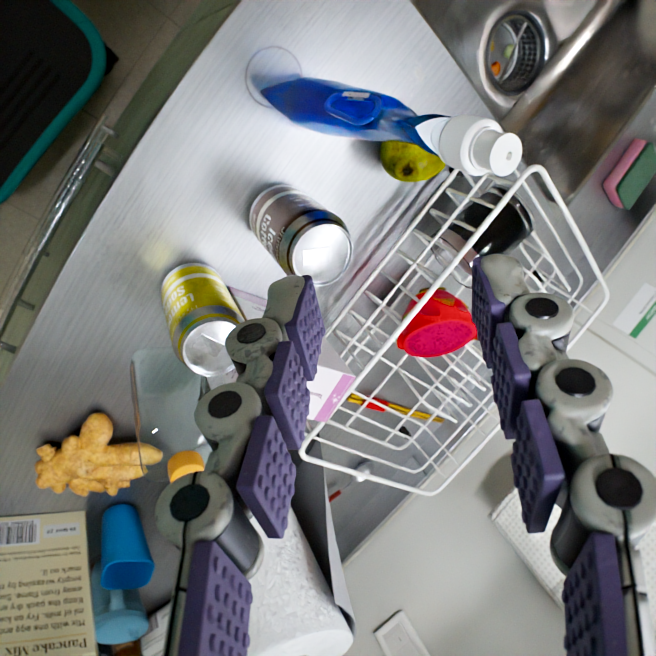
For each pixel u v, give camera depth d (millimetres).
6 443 458
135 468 521
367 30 393
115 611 538
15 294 474
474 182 540
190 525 76
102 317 437
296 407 111
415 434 732
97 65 769
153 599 723
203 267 433
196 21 719
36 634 399
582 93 671
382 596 740
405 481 791
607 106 630
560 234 658
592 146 628
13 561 460
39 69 726
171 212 413
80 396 471
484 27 623
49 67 731
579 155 639
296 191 412
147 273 434
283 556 456
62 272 396
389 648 681
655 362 583
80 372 456
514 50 681
